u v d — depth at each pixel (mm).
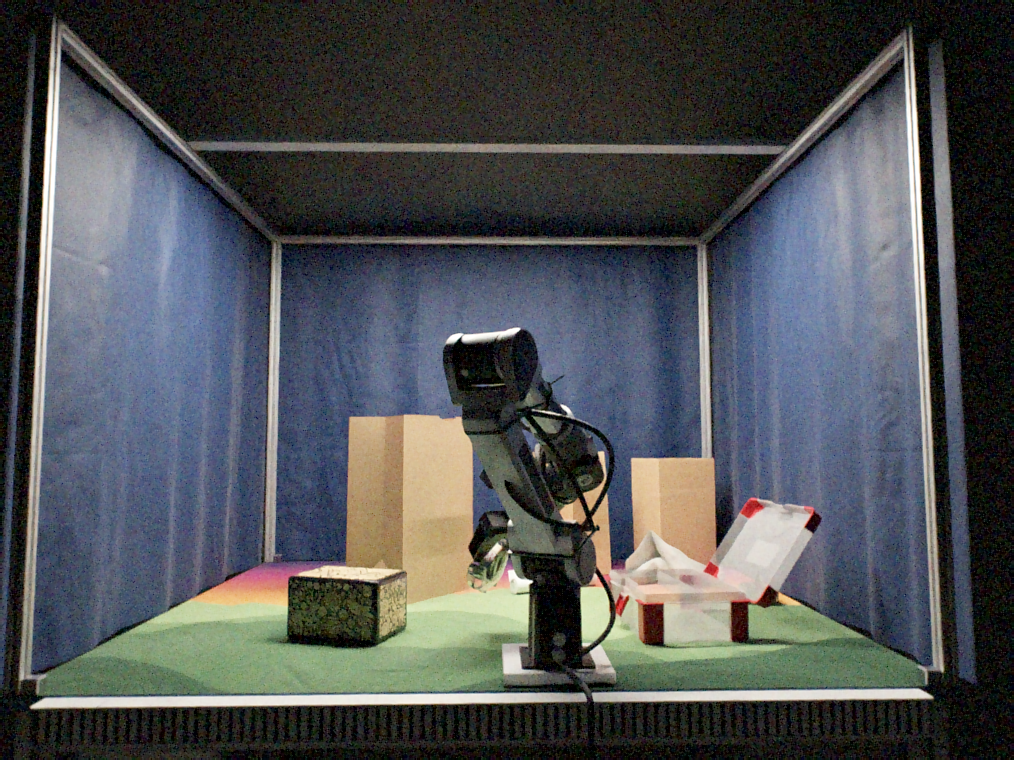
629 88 2005
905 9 2048
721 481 1820
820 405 1259
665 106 2004
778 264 1445
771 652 1016
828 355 1235
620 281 1933
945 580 888
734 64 2020
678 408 1913
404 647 1046
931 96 957
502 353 800
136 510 1204
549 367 1900
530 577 960
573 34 2013
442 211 1962
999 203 2011
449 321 1910
